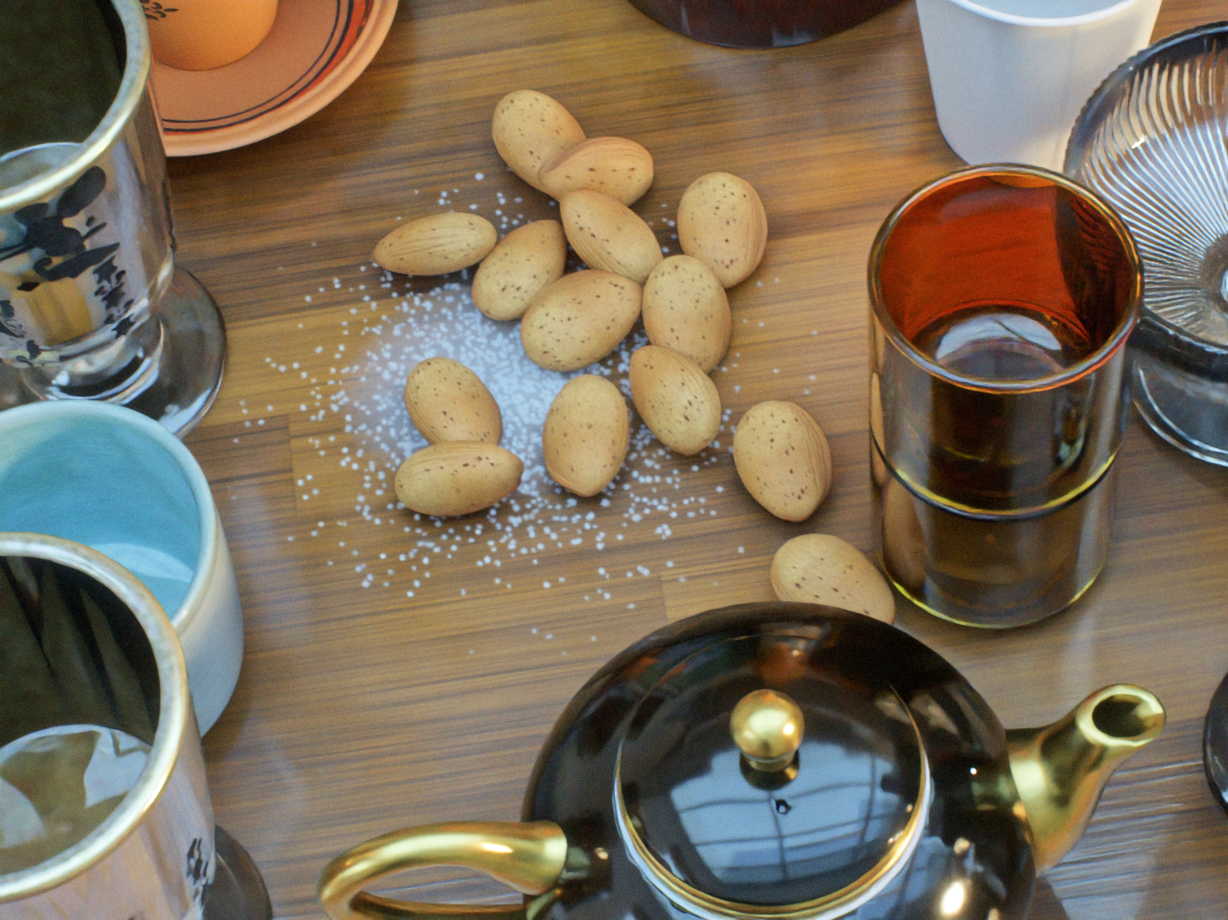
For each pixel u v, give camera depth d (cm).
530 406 82.2
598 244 82.2
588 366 82.8
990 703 76.4
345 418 82.5
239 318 84.6
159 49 87.4
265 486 81.6
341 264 85.2
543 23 89.2
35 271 72.9
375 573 79.9
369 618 79.2
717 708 65.7
